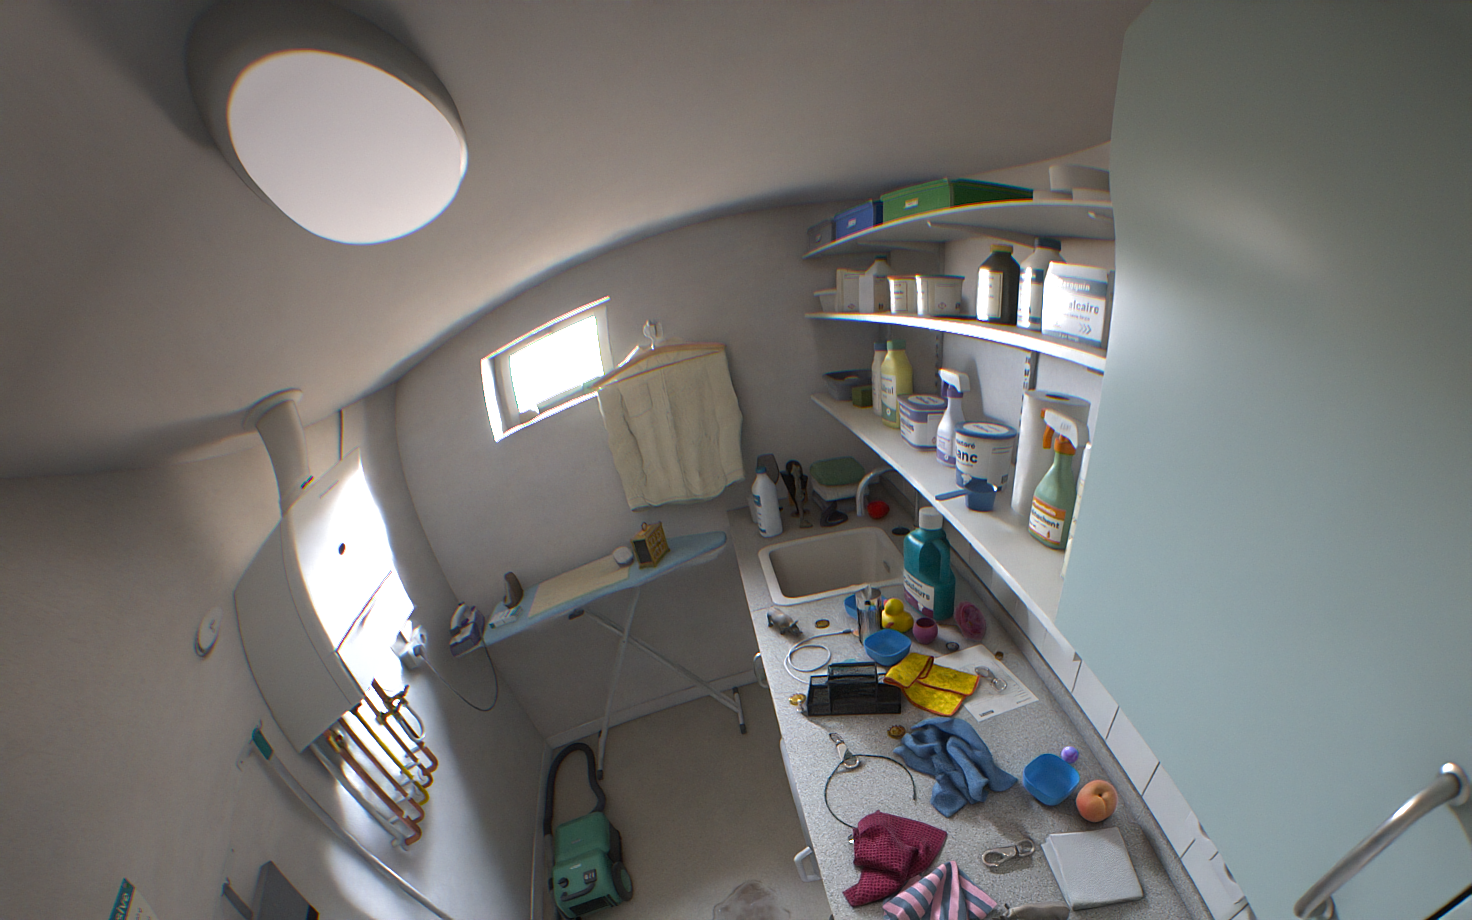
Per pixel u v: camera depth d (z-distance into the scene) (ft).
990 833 3.317
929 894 3.025
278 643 1.338
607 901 5.990
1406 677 0.592
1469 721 0.496
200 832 0.849
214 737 0.830
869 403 3.911
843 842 3.287
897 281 1.976
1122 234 0.301
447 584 4.519
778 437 4.882
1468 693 0.478
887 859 3.068
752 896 6.466
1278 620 0.816
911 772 3.527
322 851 2.568
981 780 3.246
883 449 3.204
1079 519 1.264
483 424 2.913
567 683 6.830
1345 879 0.738
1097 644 1.443
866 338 3.905
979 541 2.449
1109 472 1.056
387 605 2.453
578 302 1.854
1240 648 0.945
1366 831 0.788
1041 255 1.035
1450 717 0.533
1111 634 1.361
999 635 4.212
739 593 6.722
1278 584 0.775
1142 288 0.505
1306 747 0.873
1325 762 0.838
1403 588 0.516
